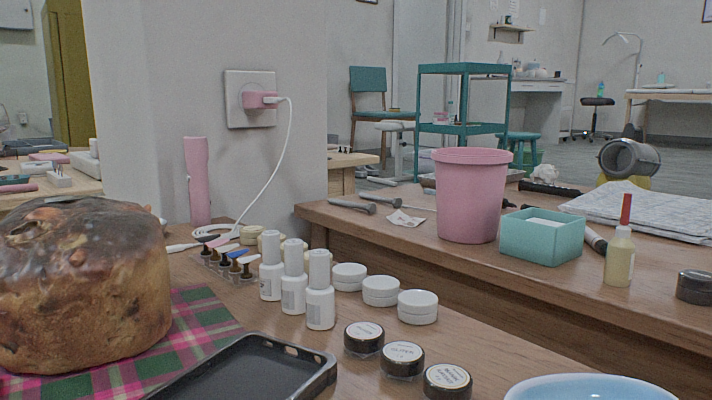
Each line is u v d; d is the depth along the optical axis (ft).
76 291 1.013
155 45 2.141
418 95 9.233
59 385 1.022
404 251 2.078
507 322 1.839
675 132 20.217
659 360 1.454
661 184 11.352
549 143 20.003
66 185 3.107
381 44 14.775
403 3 18.634
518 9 19.018
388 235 2.139
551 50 21.112
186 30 2.216
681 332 1.321
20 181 3.147
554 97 19.568
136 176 2.465
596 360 1.600
